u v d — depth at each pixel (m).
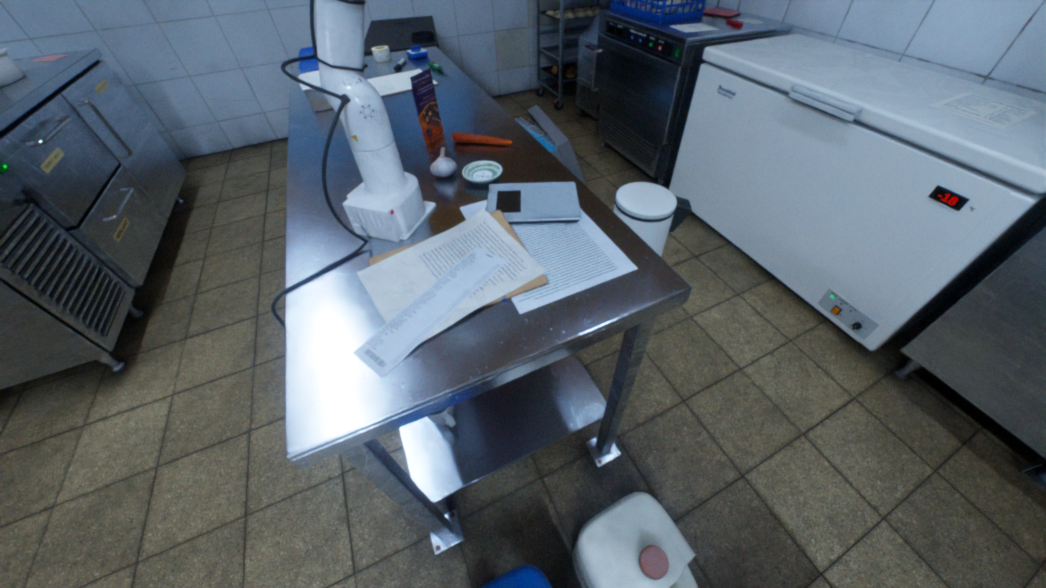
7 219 1.165
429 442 1.071
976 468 1.206
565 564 1.053
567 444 1.296
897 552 1.051
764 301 1.747
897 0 1.583
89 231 1.431
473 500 1.173
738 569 1.036
